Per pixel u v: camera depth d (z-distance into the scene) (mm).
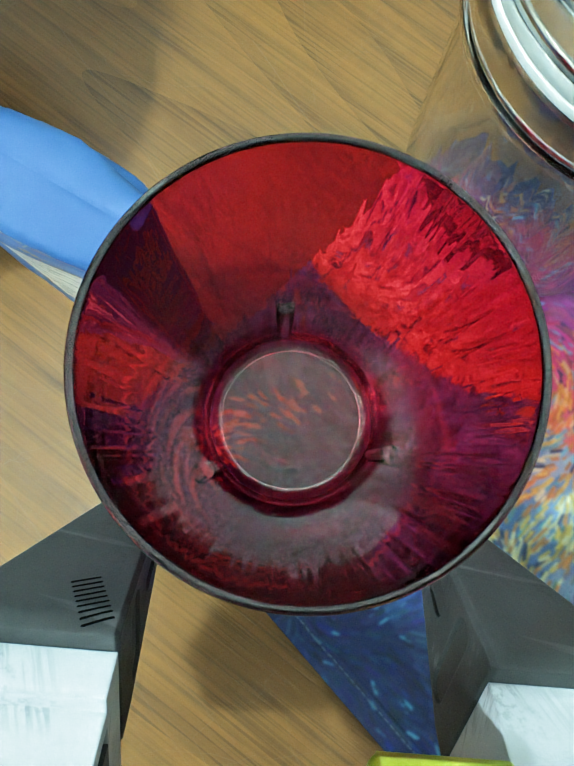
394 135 237
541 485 218
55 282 158
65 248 114
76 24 240
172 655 210
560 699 107
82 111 235
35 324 224
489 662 108
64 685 97
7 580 109
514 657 108
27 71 237
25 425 219
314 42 241
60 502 216
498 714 103
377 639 209
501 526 215
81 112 235
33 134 113
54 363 222
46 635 101
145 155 233
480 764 90
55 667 100
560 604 124
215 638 211
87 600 107
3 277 226
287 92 238
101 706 98
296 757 206
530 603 123
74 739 95
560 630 116
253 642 211
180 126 235
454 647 126
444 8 244
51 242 114
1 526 214
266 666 210
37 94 236
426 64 241
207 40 240
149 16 241
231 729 207
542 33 113
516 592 126
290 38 241
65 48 238
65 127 234
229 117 236
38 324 224
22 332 223
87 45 239
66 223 113
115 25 240
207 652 210
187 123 235
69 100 236
